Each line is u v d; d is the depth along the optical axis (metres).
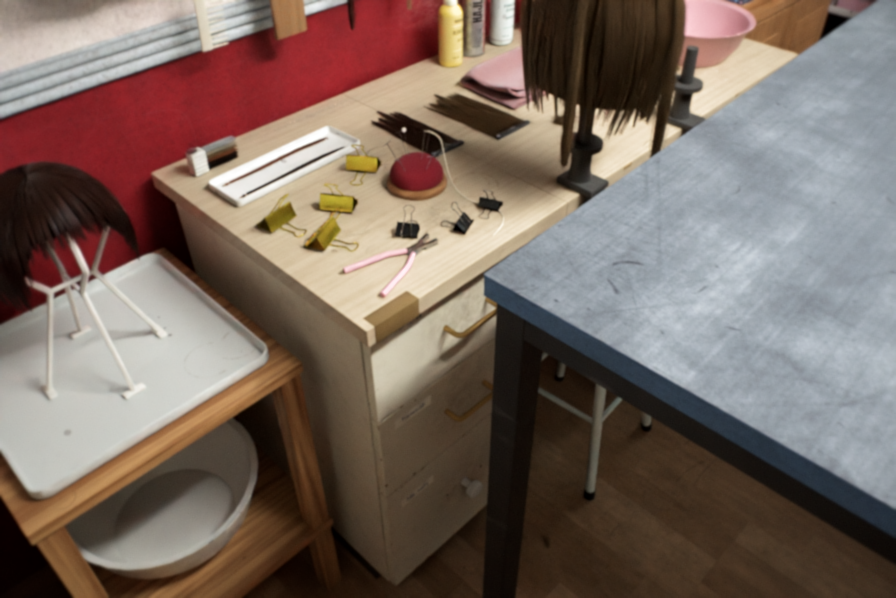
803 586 1.451
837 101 1.031
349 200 1.095
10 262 0.830
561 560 1.502
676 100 1.289
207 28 1.112
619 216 0.816
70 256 1.188
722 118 0.991
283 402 1.093
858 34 1.223
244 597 1.444
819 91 1.055
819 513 0.597
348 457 1.226
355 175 1.188
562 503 1.605
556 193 1.144
